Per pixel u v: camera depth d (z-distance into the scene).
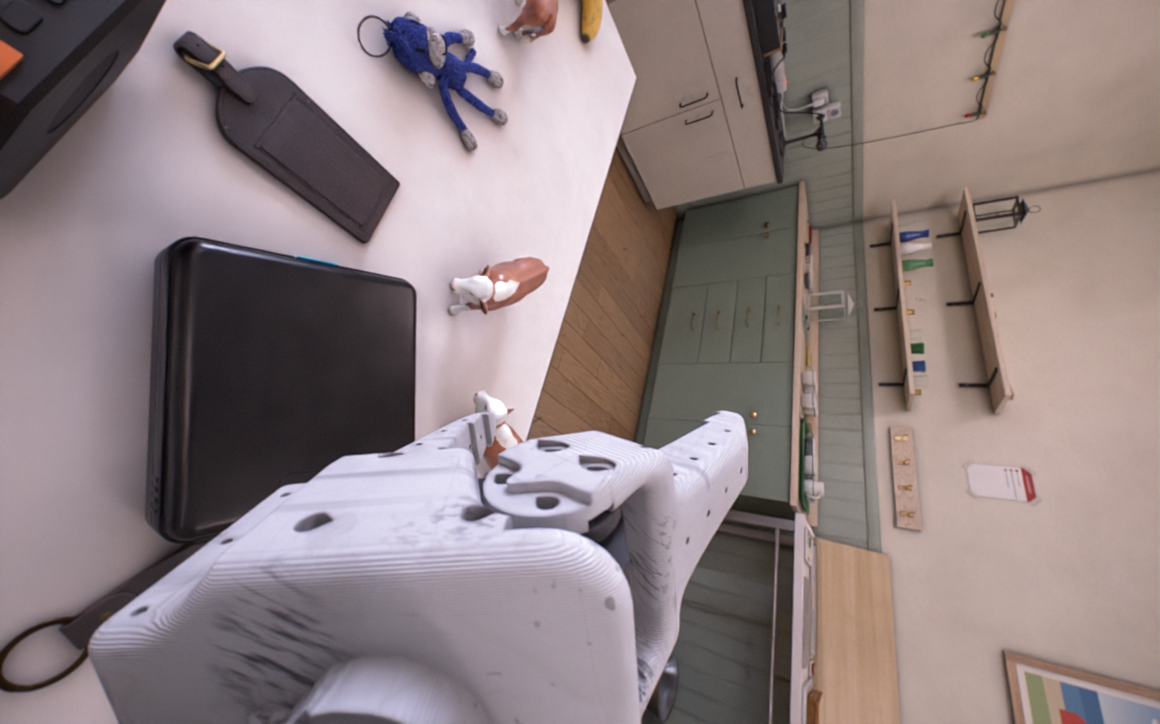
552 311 0.564
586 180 0.648
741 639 2.066
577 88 0.634
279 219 0.295
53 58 0.139
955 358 2.178
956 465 1.971
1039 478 1.811
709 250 2.782
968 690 1.630
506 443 0.377
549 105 0.572
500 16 0.494
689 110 2.010
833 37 1.974
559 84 0.594
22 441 0.201
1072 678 1.515
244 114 0.274
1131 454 1.710
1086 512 1.697
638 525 0.072
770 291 2.400
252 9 0.285
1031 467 1.840
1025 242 2.272
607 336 2.207
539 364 0.537
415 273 0.387
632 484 0.060
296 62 0.308
